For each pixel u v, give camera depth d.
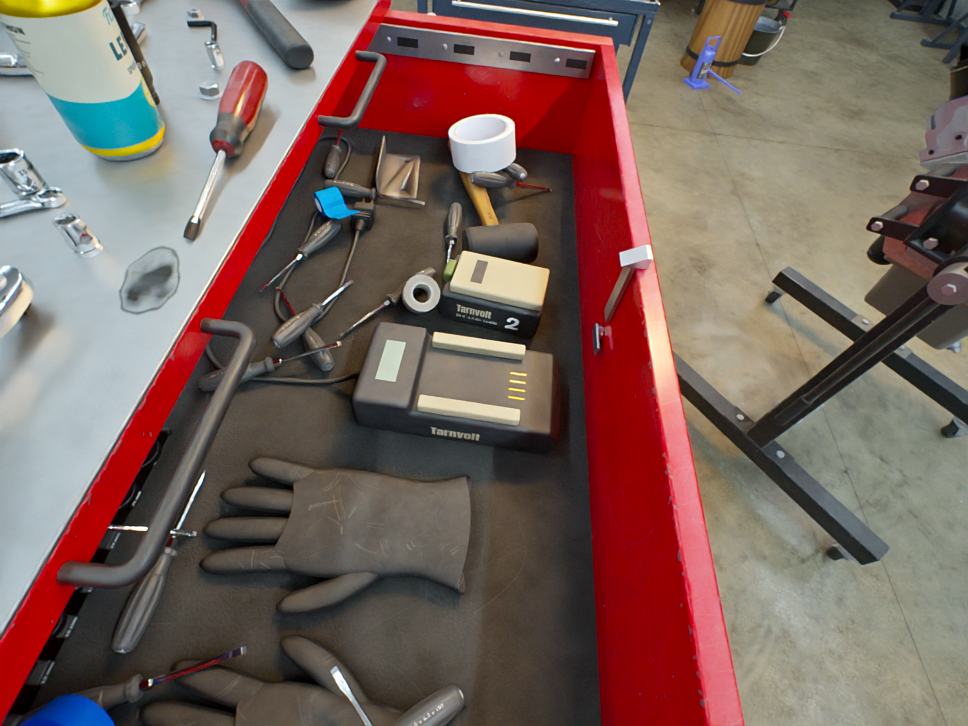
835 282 2.166
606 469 0.427
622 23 1.597
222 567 0.394
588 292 0.580
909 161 2.874
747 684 1.218
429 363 0.488
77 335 0.285
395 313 0.588
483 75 0.742
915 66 3.779
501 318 0.561
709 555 0.273
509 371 0.490
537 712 0.365
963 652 1.302
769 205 2.485
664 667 0.275
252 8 0.524
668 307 1.988
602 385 0.471
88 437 0.249
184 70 0.481
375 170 0.760
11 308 0.269
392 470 0.469
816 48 3.838
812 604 1.344
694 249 2.225
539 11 1.591
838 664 1.260
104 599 0.386
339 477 0.437
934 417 1.762
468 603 0.405
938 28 4.368
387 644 0.383
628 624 0.335
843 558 1.385
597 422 0.473
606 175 0.560
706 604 0.258
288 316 0.572
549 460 0.489
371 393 0.448
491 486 0.468
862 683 1.239
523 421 0.457
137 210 0.354
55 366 0.272
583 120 0.759
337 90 0.520
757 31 3.317
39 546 0.217
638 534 0.336
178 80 0.469
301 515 0.415
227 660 0.369
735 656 1.252
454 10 1.611
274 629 0.383
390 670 0.373
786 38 3.916
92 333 0.287
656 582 0.299
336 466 0.467
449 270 0.560
